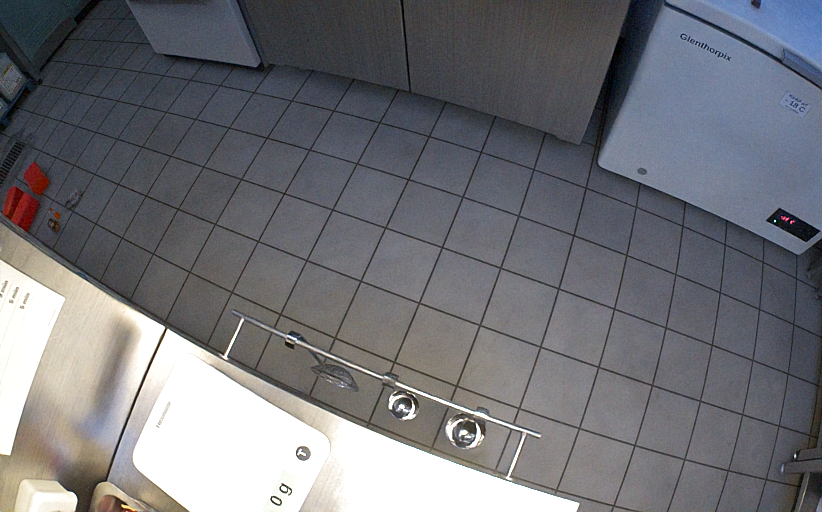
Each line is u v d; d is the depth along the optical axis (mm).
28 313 351
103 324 475
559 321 1445
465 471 517
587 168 1648
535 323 1448
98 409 491
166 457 501
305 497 483
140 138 1858
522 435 548
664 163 1413
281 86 1890
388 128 1760
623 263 1502
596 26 1064
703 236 1519
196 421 518
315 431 510
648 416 1304
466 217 1599
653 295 1452
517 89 1417
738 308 1406
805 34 802
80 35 2315
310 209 1648
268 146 1769
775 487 1138
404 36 1397
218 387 534
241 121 1832
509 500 499
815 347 1309
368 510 505
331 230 1611
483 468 1291
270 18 1507
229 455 502
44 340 380
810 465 990
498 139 1714
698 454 1235
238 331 620
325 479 521
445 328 1461
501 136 1718
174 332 602
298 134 1779
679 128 1245
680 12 903
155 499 511
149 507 494
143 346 563
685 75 1063
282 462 497
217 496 482
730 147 1192
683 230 1533
